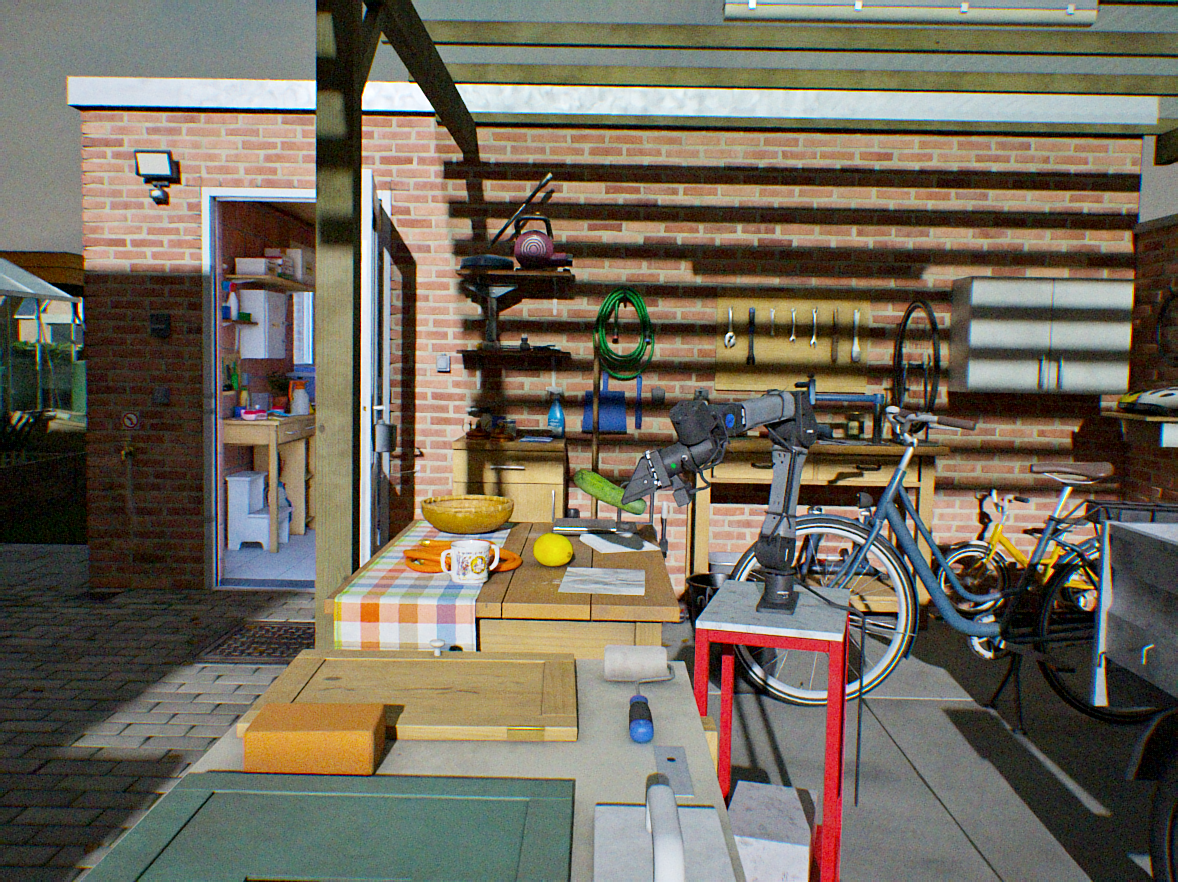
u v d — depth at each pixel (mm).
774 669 4075
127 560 5616
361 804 1165
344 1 2676
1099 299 5149
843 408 5509
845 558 5443
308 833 1092
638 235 5458
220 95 5377
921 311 5465
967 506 5538
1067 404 5494
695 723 1493
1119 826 2945
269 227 7638
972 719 3809
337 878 1001
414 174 5445
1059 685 3776
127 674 4131
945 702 3995
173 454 5571
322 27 2681
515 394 5525
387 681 1603
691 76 4576
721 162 5424
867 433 5515
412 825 1115
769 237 5450
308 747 1270
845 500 5544
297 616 5092
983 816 2993
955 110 5336
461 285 5485
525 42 4008
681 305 5478
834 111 5344
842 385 5479
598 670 1736
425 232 5468
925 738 3607
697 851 1075
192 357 5531
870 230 5437
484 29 4007
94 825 2826
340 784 1209
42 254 11877
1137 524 2931
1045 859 2740
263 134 5441
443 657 1724
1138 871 2684
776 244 5449
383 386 5528
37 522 7476
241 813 1136
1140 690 2965
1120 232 5423
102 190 5471
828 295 5441
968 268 5445
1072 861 2732
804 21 3443
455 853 1055
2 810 2905
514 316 5498
